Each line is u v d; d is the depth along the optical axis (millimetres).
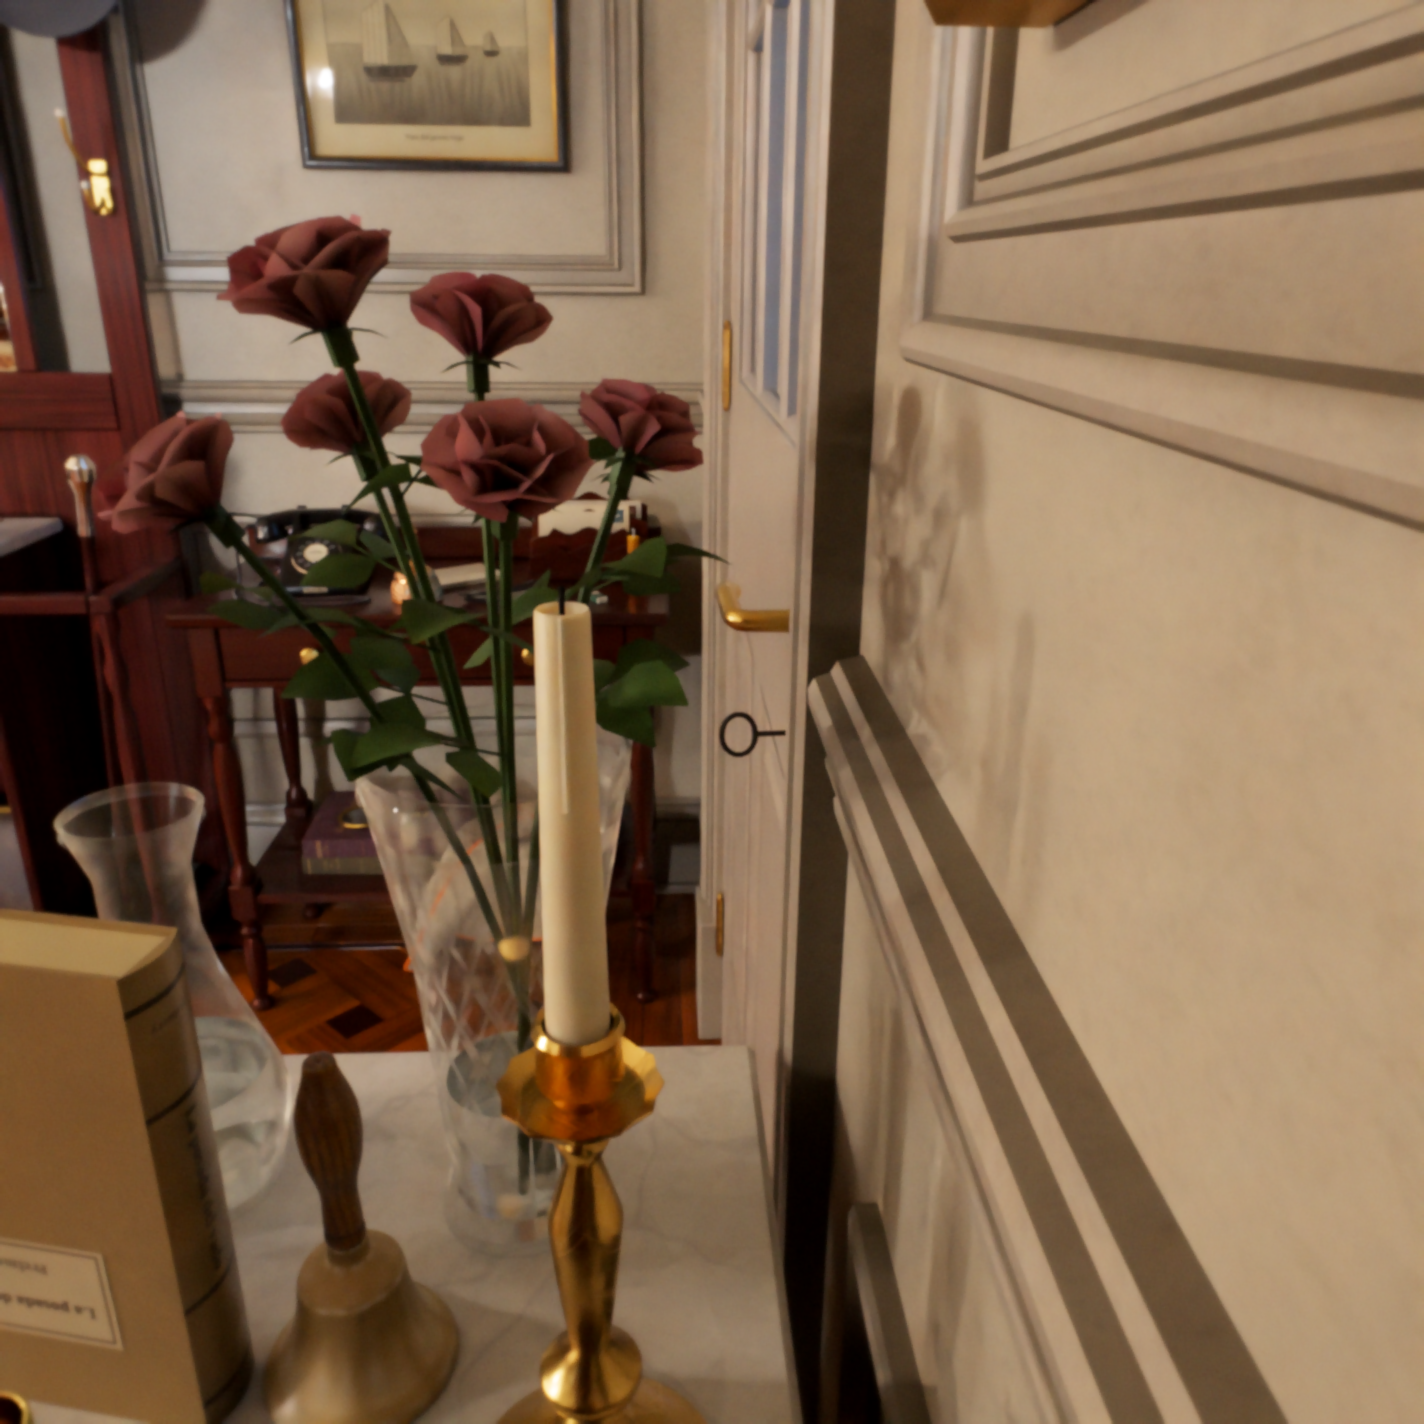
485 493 370
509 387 2153
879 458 558
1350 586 180
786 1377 499
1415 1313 166
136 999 403
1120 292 246
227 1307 470
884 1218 561
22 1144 432
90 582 1909
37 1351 473
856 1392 590
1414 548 164
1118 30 267
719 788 1872
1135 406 217
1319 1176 190
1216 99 205
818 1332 788
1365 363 161
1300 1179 195
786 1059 710
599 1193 389
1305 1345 194
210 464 414
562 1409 410
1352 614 179
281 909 2451
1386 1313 172
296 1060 697
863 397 570
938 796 441
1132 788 263
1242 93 197
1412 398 147
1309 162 167
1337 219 169
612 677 543
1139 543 258
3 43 1935
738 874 1611
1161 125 230
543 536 2059
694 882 2536
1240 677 214
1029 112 331
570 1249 389
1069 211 265
